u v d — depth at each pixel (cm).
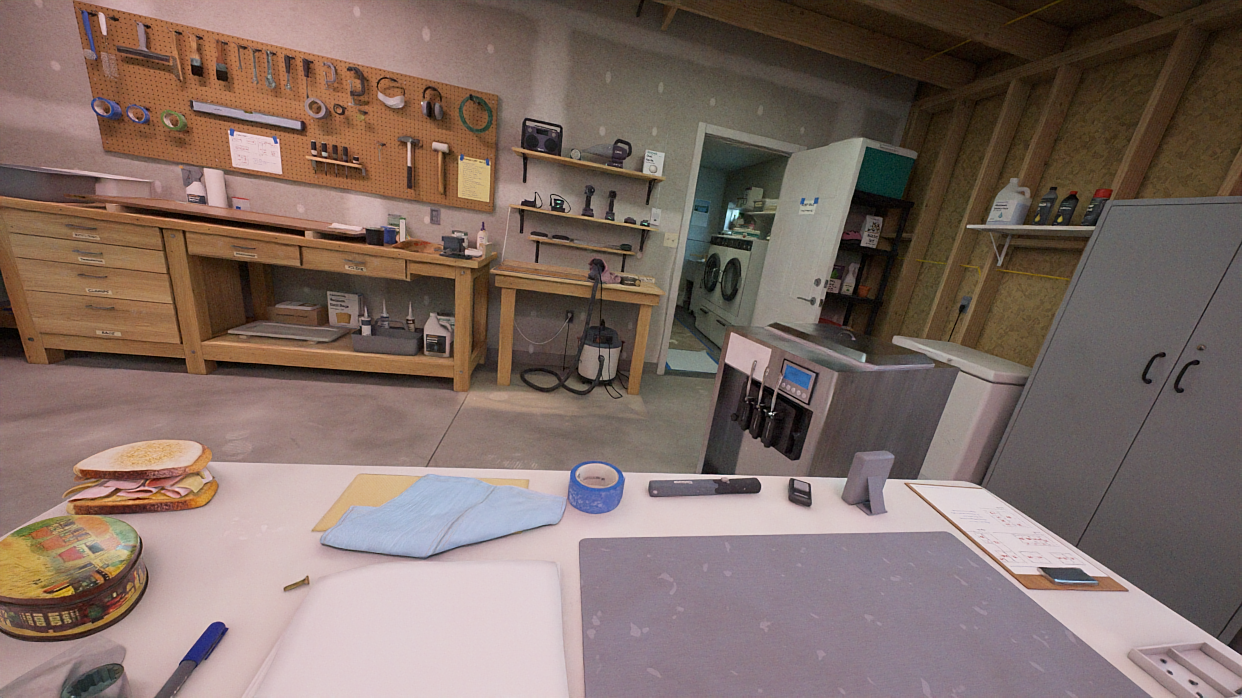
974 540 85.0
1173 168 205.1
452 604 51.7
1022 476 204.1
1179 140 204.0
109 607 44.8
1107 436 174.4
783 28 278.2
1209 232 151.7
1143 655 61.3
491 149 301.2
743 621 57.9
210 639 44.4
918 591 68.8
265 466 73.3
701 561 67.5
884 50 295.1
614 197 313.9
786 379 128.8
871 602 64.9
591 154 317.1
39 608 41.6
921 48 299.6
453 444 221.8
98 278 224.9
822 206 304.8
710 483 85.8
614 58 300.5
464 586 54.2
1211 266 150.5
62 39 243.8
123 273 226.3
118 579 45.2
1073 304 190.1
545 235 320.0
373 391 264.9
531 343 353.4
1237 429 141.6
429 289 324.7
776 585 65.2
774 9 273.7
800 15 277.8
